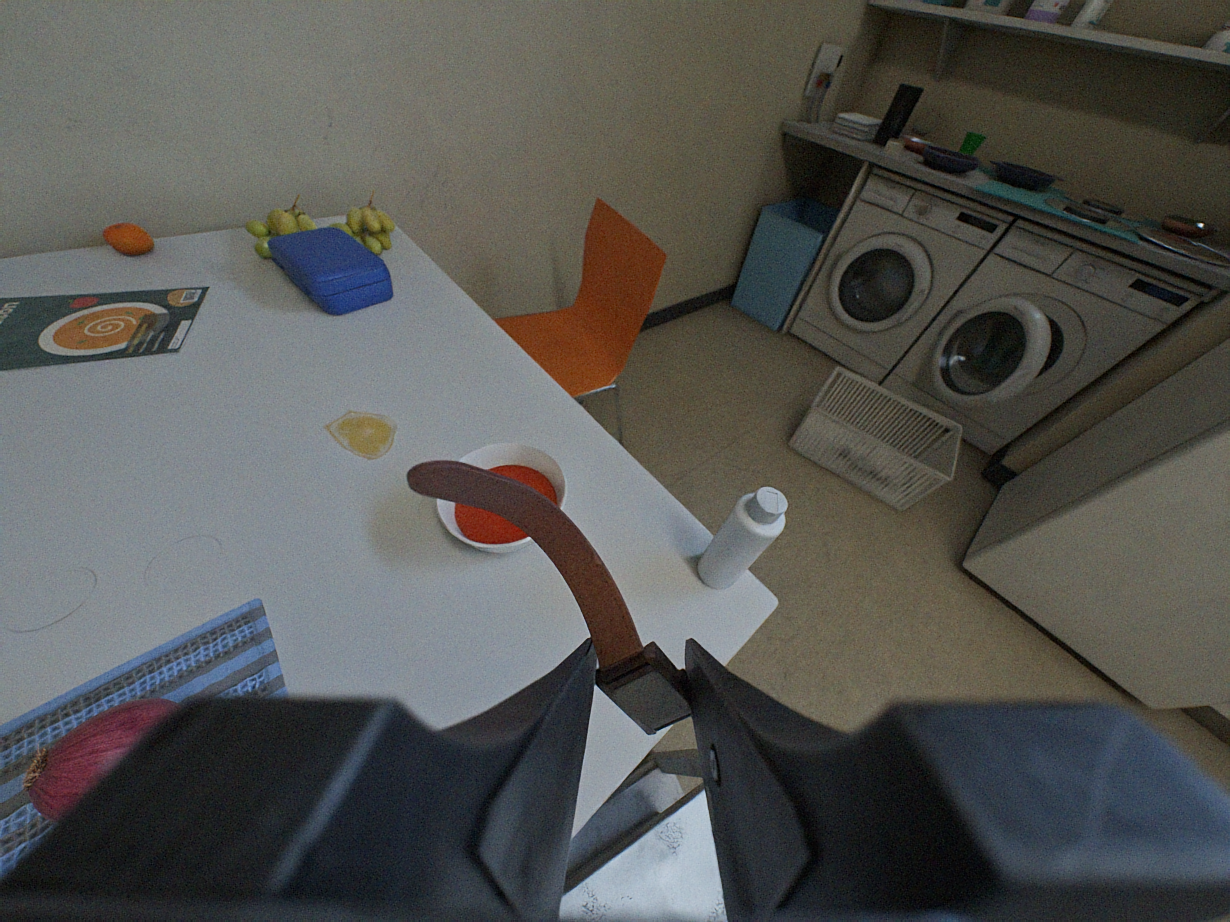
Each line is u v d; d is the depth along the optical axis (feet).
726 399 6.038
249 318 2.165
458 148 3.400
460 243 3.936
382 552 1.430
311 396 1.862
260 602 1.261
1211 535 2.895
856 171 7.092
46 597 1.193
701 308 7.730
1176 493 2.938
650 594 1.467
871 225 5.784
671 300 6.936
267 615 1.249
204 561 1.326
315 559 1.381
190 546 1.350
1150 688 3.609
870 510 4.990
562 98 3.679
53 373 1.743
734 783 0.241
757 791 0.197
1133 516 3.179
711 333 7.222
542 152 3.881
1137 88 4.622
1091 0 4.221
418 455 1.728
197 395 1.774
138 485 1.464
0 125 1.993
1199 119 4.414
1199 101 4.364
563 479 1.512
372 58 2.718
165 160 2.419
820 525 4.729
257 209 2.832
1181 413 3.223
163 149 2.387
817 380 6.710
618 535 1.608
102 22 1.997
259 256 2.580
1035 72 5.129
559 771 0.270
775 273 6.994
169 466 1.531
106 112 2.175
